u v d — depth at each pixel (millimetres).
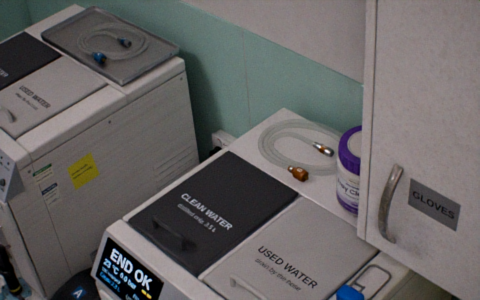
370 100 954
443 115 869
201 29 1753
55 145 1588
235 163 1455
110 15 1935
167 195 1400
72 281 1737
